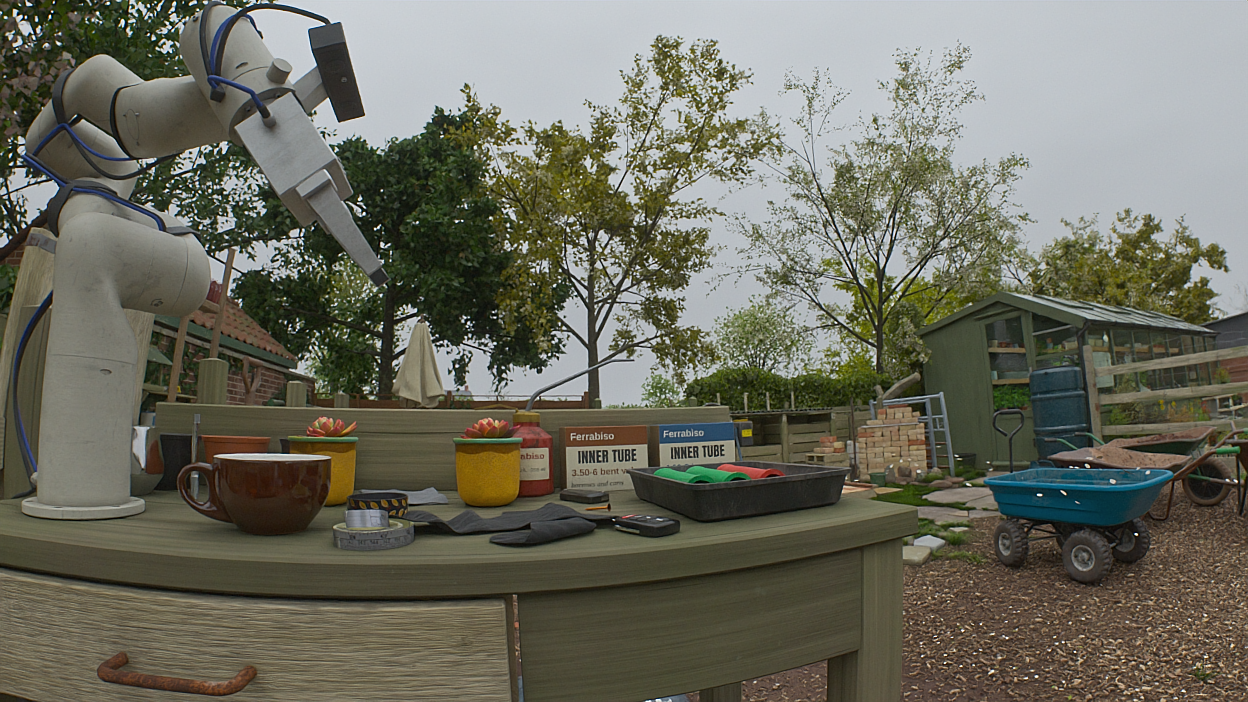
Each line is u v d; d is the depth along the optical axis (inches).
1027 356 228.46
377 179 345.00
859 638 16.99
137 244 15.57
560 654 14.09
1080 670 46.51
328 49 13.80
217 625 10.81
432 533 16.96
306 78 15.07
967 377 267.09
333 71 14.86
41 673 8.48
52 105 15.03
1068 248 583.92
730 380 394.02
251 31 14.16
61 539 9.91
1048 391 192.28
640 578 14.85
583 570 14.43
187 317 48.07
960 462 254.27
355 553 13.40
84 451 13.08
